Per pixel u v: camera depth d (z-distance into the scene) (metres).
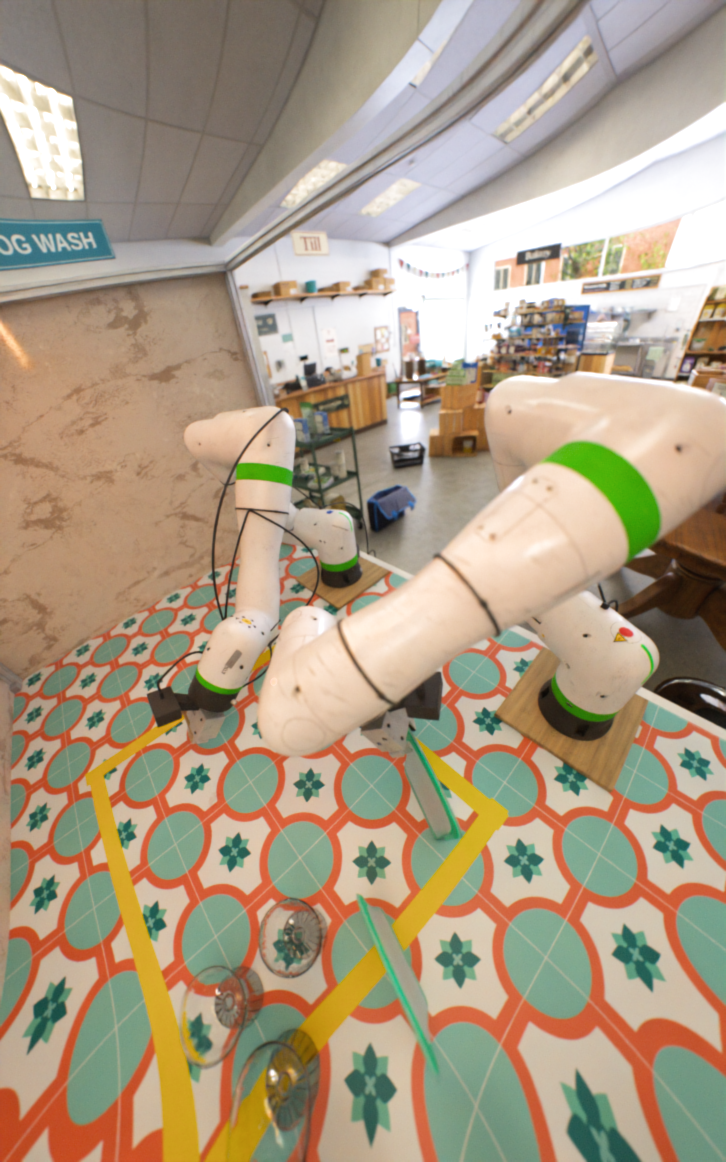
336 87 2.281
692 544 0.958
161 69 2.156
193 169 3.078
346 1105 0.299
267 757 0.681
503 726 0.651
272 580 0.692
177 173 3.066
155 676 0.914
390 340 7.928
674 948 0.345
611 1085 0.286
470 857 0.486
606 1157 0.266
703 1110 0.276
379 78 2.068
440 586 0.267
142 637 1.062
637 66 3.252
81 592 1.016
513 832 0.502
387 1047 0.328
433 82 2.780
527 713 0.649
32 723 0.832
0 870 0.516
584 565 0.229
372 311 7.202
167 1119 0.309
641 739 0.569
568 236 6.506
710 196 4.874
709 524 1.026
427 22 1.786
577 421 0.271
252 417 0.601
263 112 2.650
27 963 0.424
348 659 0.278
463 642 0.270
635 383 0.240
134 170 2.850
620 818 0.479
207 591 1.215
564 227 6.457
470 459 3.884
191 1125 0.304
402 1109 0.292
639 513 0.213
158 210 3.555
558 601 0.253
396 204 4.976
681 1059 0.292
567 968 0.354
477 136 3.593
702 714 1.057
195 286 0.855
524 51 0.290
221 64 2.218
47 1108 0.328
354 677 0.274
